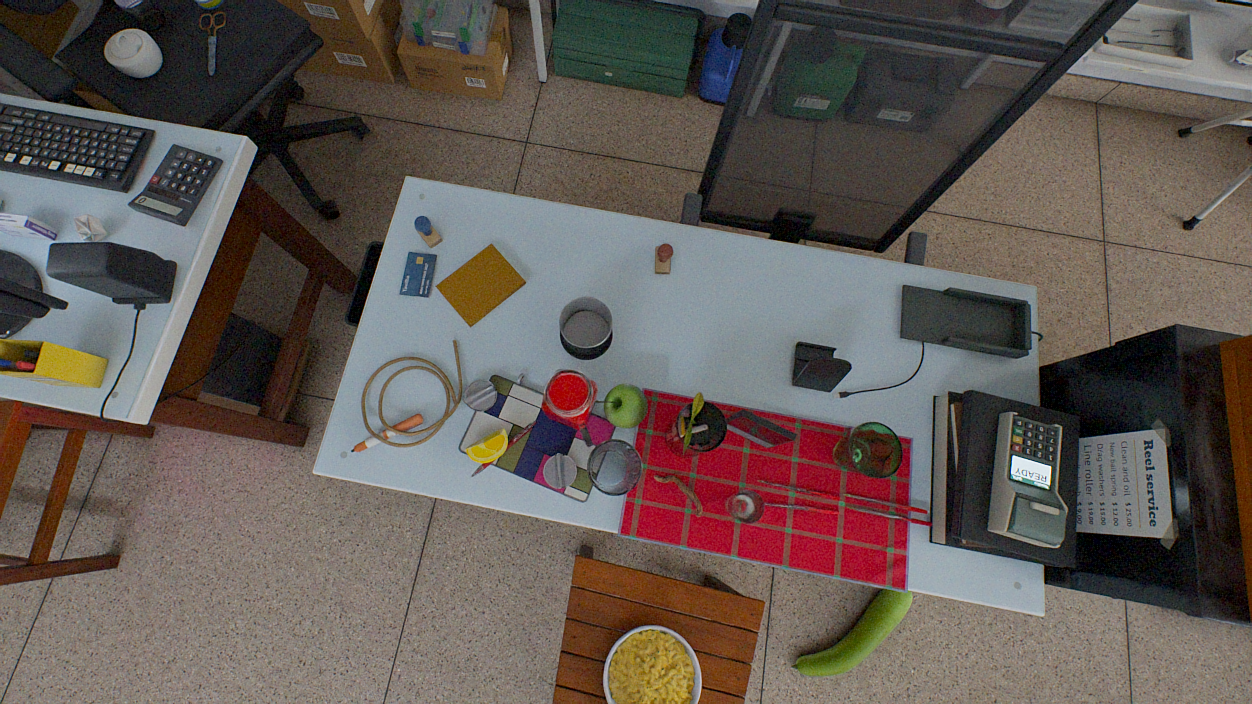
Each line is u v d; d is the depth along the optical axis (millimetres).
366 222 1915
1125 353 882
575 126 2027
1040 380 1047
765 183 1234
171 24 1465
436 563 1631
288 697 1535
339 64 2007
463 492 959
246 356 1473
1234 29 1641
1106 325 1852
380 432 964
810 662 1532
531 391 998
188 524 1650
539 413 988
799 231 1354
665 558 1643
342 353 1793
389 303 1048
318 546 1639
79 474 1683
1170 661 1588
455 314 1044
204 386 1342
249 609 1592
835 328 1046
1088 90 2040
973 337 1026
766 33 896
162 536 1640
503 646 1575
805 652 1582
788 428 989
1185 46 1604
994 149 2025
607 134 2020
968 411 921
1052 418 917
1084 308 1867
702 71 1973
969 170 2001
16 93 1858
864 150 1091
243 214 1313
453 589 1613
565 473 948
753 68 957
